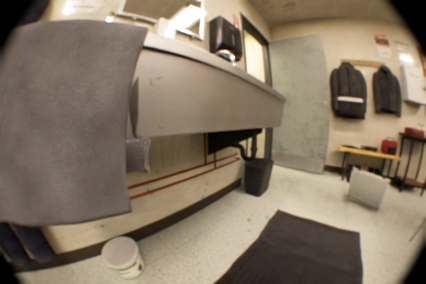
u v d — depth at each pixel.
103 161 0.147
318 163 1.474
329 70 1.266
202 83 0.288
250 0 1.104
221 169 1.124
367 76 0.847
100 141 0.138
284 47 1.462
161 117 0.241
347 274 0.241
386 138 0.802
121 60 0.136
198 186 0.956
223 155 1.116
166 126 0.253
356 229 0.481
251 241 0.666
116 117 0.151
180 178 0.832
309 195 1.061
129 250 0.430
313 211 0.826
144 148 0.214
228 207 1.035
